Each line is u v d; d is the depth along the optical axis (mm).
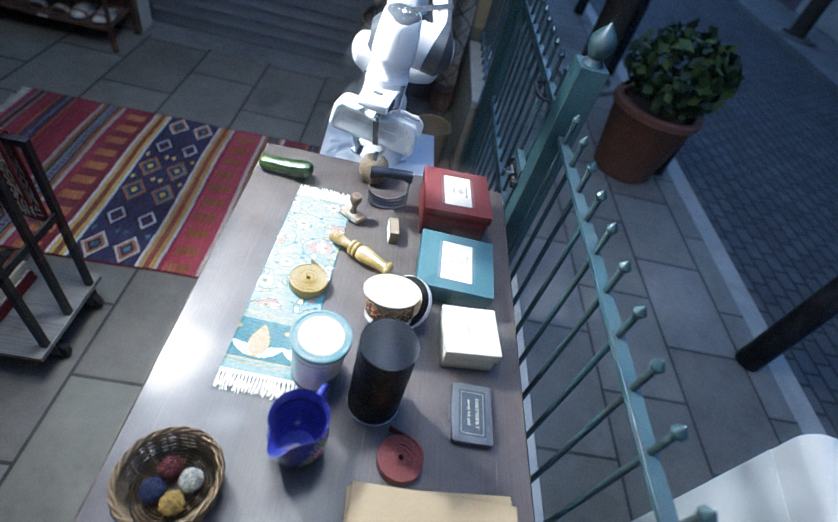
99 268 1889
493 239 1293
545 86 1500
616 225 926
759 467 1057
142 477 733
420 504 761
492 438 885
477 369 997
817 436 971
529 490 851
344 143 1591
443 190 1234
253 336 936
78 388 1567
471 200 1231
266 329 954
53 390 1546
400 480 792
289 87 3107
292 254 1100
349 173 1352
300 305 1010
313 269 1055
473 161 2518
